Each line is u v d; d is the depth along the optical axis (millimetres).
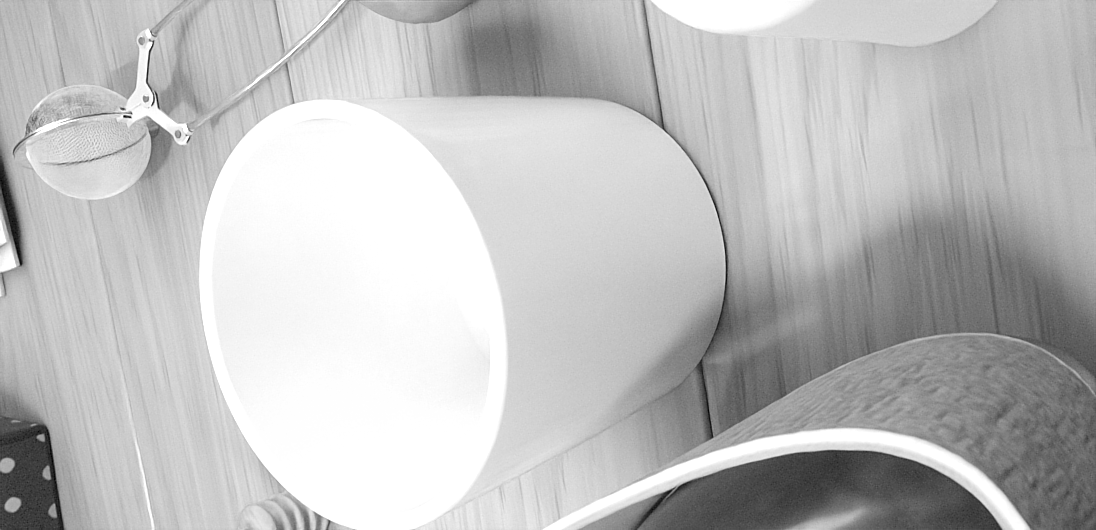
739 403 260
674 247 232
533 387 191
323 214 252
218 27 358
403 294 281
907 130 224
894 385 159
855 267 236
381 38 313
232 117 362
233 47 355
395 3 259
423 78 306
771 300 250
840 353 242
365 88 321
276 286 246
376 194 264
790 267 246
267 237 240
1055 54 205
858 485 158
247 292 240
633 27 261
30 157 361
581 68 272
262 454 228
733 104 248
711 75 250
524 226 191
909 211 227
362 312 268
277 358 244
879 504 156
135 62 391
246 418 231
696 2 148
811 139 237
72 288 445
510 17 283
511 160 200
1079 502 143
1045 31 205
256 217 235
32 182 451
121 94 400
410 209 278
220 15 357
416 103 207
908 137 224
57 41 421
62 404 467
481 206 185
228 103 338
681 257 234
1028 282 214
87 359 448
